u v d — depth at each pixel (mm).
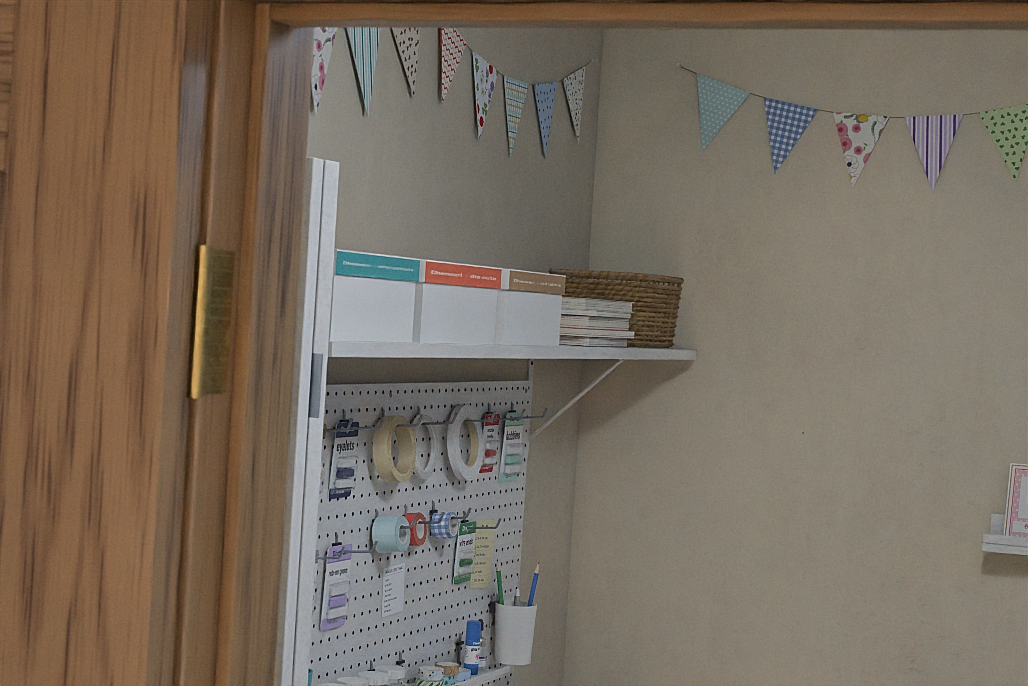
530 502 3669
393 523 2991
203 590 1242
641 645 3822
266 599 1317
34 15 1196
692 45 3799
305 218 2159
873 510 3657
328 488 2878
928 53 3629
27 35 1197
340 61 2882
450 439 3219
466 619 3370
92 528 1186
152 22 1177
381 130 3017
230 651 1257
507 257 3498
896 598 3639
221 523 1257
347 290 2466
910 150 3639
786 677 3714
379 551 3010
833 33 3696
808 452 3704
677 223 3806
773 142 3727
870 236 3665
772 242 3735
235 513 1256
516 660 3428
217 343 1237
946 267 3612
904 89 3645
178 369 1194
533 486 3678
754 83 3752
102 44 1185
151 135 1177
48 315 1193
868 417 3662
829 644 3685
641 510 3826
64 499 1190
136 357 1179
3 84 1201
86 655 1186
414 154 3127
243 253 1256
